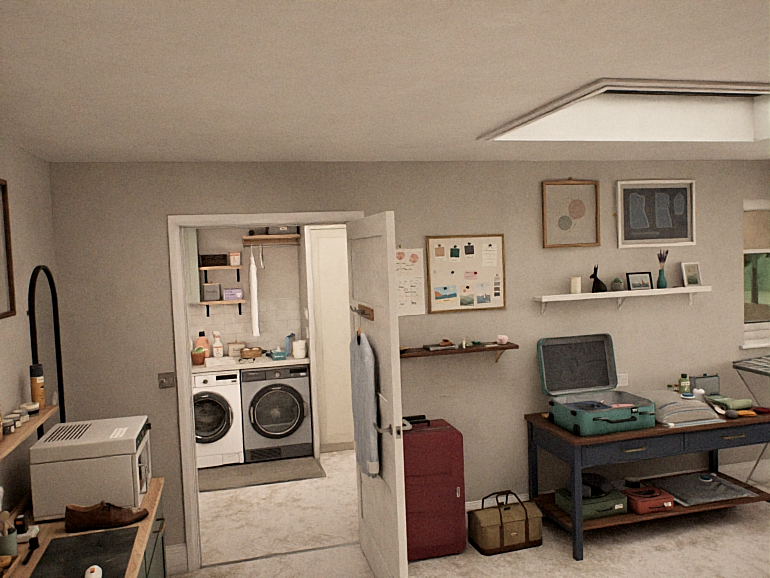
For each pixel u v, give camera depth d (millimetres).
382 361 3100
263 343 6103
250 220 3677
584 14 1511
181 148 3144
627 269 4334
